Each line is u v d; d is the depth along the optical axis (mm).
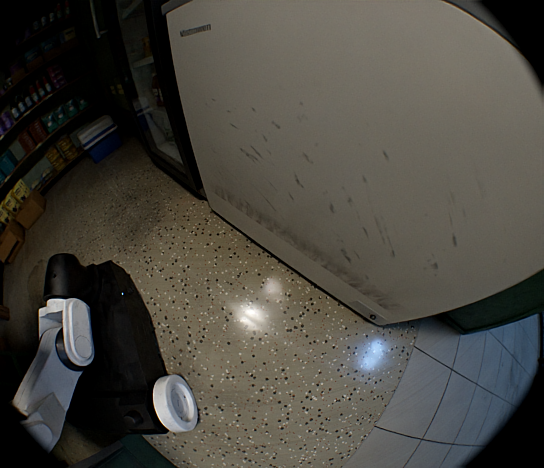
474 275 169
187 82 323
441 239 201
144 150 1201
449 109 98
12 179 553
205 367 486
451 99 89
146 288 628
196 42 221
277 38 161
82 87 847
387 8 62
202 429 340
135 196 911
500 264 116
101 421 173
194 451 272
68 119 816
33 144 587
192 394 414
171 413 259
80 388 224
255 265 718
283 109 254
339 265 455
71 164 1202
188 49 242
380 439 274
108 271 486
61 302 257
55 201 891
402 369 450
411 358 470
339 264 452
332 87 181
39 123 553
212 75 273
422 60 84
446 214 175
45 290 243
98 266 490
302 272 643
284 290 665
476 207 129
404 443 222
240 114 316
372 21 84
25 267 527
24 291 437
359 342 542
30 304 415
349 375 471
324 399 424
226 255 737
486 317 316
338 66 153
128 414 202
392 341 528
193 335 549
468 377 310
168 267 690
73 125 1009
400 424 295
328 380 467
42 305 448
